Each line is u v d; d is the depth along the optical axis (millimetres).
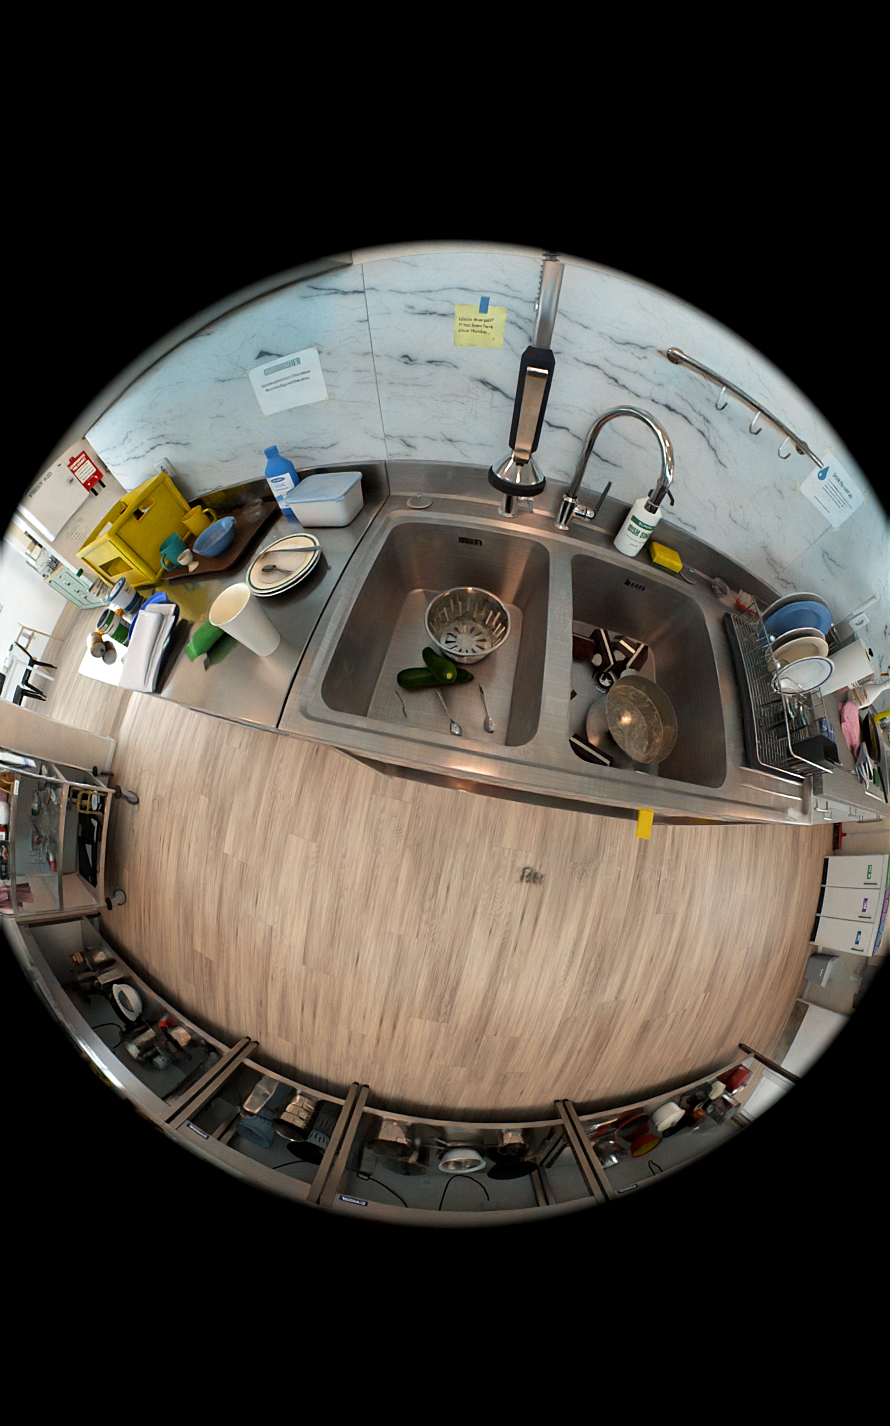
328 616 503
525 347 218
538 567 641
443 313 164
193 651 455
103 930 889
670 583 569
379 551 567
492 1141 549
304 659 478
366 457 520
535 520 587
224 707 455
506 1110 760
